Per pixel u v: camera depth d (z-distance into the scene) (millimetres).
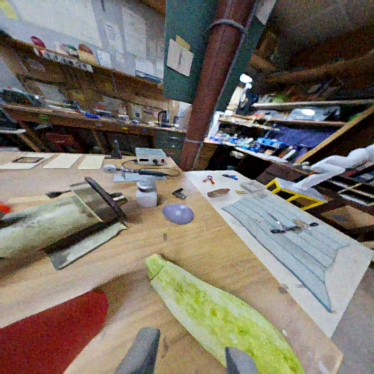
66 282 132
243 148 1711
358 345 556
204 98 351
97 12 893
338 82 1254
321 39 1289
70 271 141
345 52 1190
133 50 1098
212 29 260
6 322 103
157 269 137
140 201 229
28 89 1088
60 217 119
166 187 347
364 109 1023
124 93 1324
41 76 1049
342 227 1216
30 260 143
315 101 1231
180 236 209
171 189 342
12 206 204
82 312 84
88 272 143
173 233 212
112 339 105
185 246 194
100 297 116
